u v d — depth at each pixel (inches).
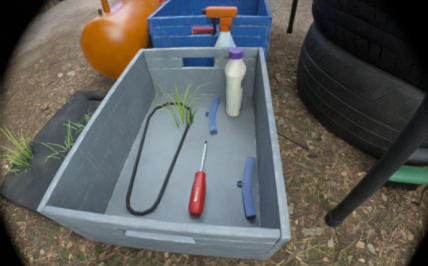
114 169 17.68
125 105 19.08
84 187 13.76
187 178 18.16
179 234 9.82
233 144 20.50
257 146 19.24
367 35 13.72
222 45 22.50
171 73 24.04
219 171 18.50
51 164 18.99
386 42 12.48
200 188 16.23
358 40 14.40
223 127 22.11
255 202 16.45
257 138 19.50
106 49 23.76
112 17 22.54
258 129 19.02
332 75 18.01
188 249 12.82
